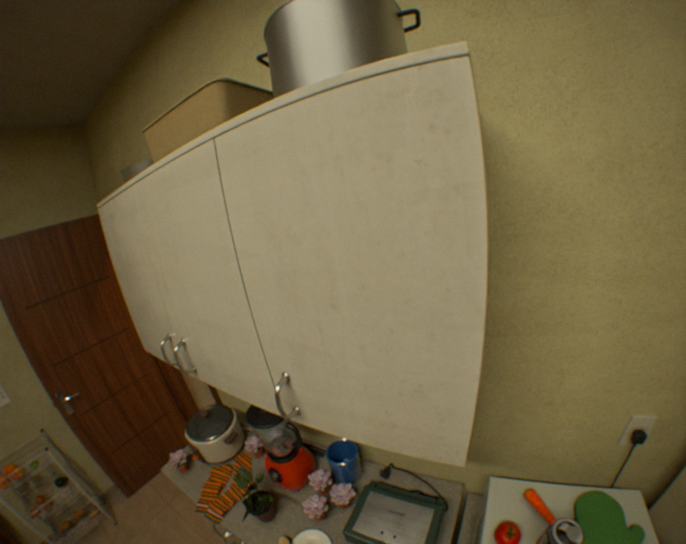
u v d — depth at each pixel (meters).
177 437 1.905
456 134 0.253
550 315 0.526
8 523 0.796
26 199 1.117
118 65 0.934
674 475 0.425
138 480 1.541
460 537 0.646
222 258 0.489
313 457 0.959
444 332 0.333
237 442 1.046
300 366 0.485
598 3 0.277
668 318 0.384
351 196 0.332
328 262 0.380
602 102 0.346
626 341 0.447
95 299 1.435
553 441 0.602
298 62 0.328
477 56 0.426
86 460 1.346
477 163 0.253
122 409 1.538
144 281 0.723
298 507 0.802
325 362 0.451
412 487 0.827
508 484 0.587
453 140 0.256
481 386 0.663
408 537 0.590
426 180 0.284
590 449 0.549
